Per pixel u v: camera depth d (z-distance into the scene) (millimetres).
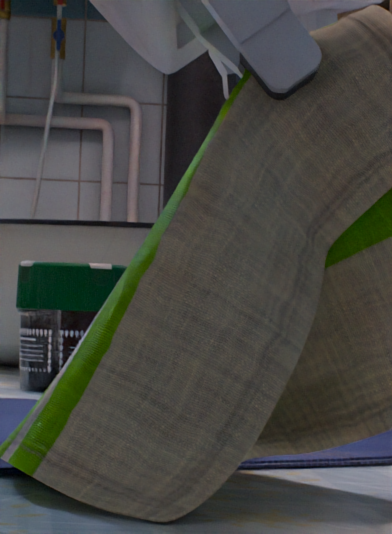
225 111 424
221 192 414
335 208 433
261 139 425
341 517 397
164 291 408
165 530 363
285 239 421
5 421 621
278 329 406
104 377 409
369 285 436
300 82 421
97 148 2752
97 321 425
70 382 418
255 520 385
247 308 405
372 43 428
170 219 418
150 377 402
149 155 2762
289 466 508
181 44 501
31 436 419
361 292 437
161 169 2764
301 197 432
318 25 983
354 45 430
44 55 2744
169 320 405
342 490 455
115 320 416
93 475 395
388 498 440
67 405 413
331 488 459
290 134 430
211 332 402
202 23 447
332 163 430
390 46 427
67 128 2747
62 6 2658
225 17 412
